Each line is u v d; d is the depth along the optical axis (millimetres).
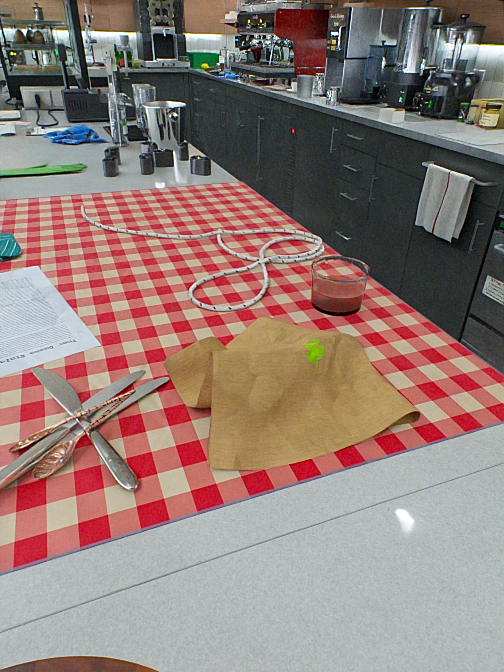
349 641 322
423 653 317
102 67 4854
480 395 542
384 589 352
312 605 341
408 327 665
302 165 3048
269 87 3321
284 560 370
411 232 2178
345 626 330
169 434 481
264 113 3452
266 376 463
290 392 485
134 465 446
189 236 931
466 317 1968
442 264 2029
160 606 339
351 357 576
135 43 5232
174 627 328
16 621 330
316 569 364
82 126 1717
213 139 4685
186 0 5193
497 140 1837
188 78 5051
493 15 2265
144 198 1156
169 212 1070
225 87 4107
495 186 1713
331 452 463
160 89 5008
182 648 317
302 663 310
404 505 415
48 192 1184
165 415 505
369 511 409
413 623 333
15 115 2151
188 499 415
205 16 5329
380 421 491
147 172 1343
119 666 225
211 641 320
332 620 333
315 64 3497
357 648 319
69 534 385
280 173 3378
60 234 944
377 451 466
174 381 536
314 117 2804
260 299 728
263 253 881
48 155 1523
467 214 1854
